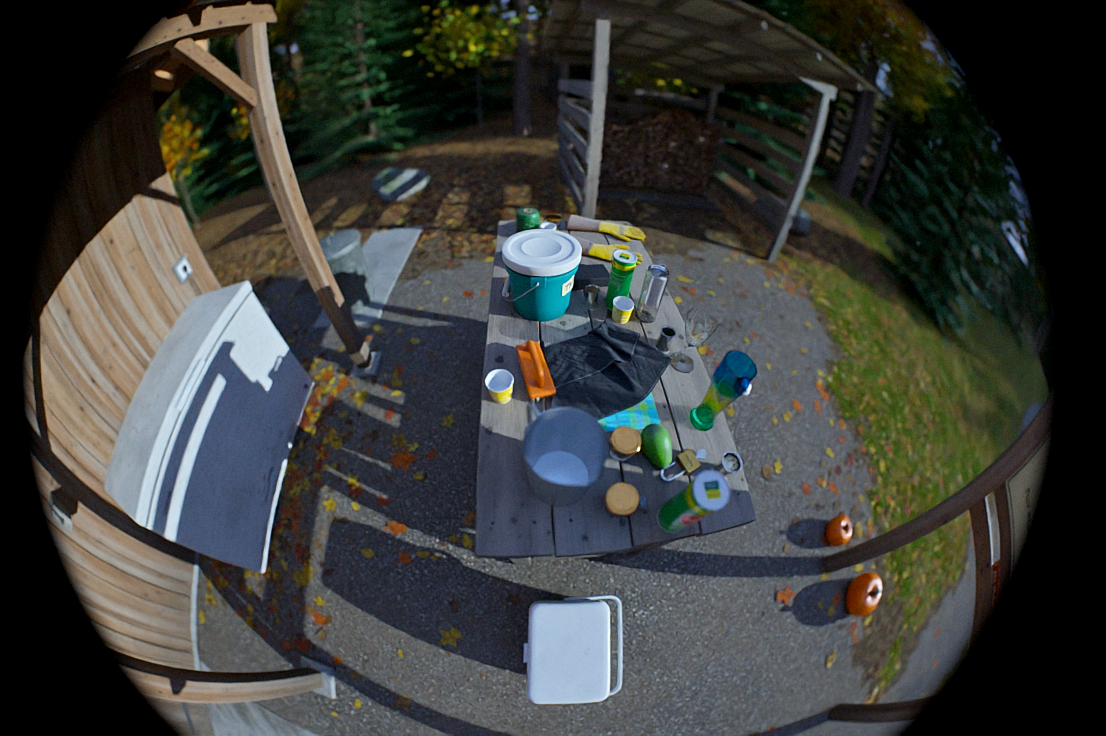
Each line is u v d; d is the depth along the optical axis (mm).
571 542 543
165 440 568
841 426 1517
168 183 677
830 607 826
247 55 369
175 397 649
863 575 808
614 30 1864
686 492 455
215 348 892
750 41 1116
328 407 1632
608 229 1258
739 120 2658
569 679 642
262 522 1050
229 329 979
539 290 819
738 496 581
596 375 789
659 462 613
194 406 753
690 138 3177
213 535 707
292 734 381
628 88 3039
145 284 704
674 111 3029
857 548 801
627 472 633
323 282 1277
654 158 3530
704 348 1939
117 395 527
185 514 587
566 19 1710
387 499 1323
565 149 3038
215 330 886
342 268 1854
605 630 747
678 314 947
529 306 873
